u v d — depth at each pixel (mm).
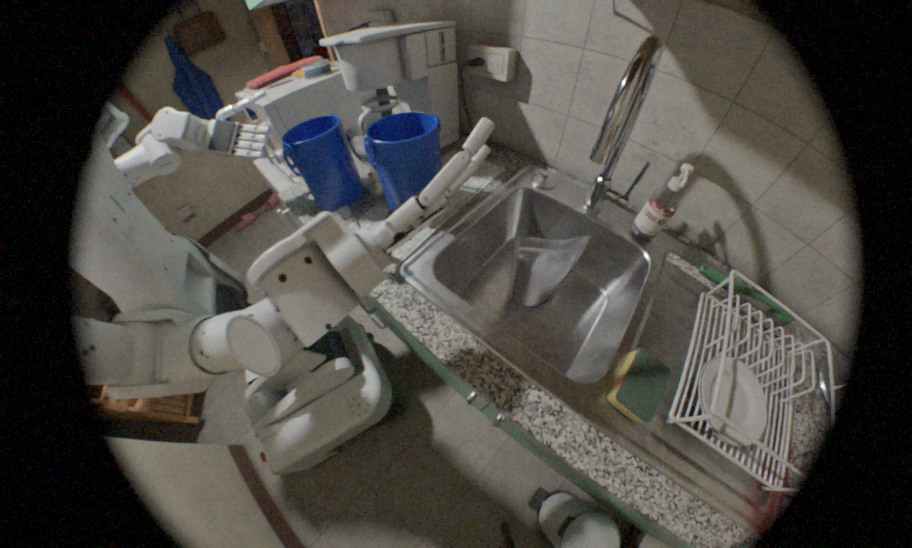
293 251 202
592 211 531
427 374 1181
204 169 1418
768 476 214
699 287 421
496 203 547
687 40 265
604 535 532
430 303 410
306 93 549
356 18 655
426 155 401
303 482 866
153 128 324
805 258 305
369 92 690
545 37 413
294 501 813
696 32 248
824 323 315
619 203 478
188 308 298
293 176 738
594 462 269
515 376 342
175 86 971
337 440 739
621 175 520
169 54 833
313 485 864
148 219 255
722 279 406
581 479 510
